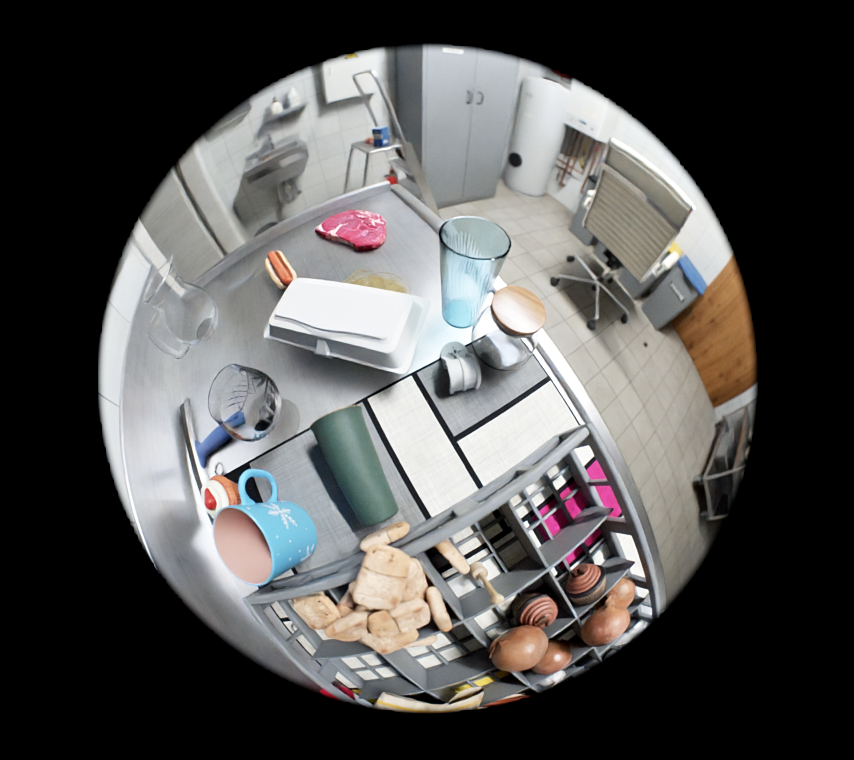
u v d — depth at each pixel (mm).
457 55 504
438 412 354
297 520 258
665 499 1014
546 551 258
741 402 819
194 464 301
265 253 486
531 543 232
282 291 437
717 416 1185
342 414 282
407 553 204
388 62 623
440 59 538
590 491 286
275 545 186
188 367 376
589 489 287
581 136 1229
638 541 196
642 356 1387
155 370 283
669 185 402
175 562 139
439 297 427
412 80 748
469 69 647
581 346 1395
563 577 258
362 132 1194
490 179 1728
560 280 1586
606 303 1537
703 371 1289
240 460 320
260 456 323
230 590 212
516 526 261
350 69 561
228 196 1025
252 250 488
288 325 319
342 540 287
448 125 1114
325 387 367
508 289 304
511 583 230
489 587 197
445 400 361
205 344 396
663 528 936
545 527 285
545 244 1730
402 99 967
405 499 311
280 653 174
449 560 238
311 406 356
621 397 1276
